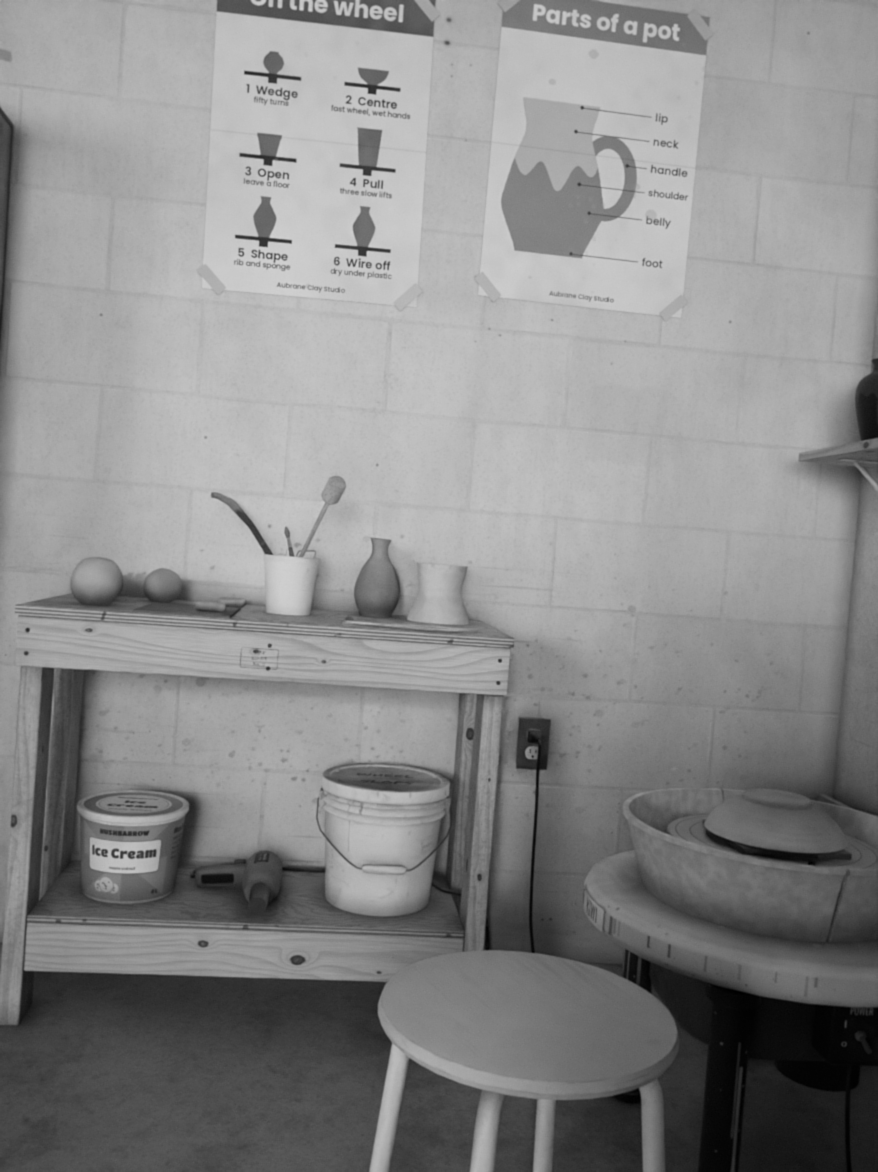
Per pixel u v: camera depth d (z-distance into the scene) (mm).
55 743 2136
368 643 1907
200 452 2274
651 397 2371
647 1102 1050
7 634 2249
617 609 2384
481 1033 1023
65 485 2248
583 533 2368
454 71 2296
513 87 2309
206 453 2276
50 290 2229
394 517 2323
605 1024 1064
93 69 2219
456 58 2295
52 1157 1525
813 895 1412
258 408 2283
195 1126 1631
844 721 2423
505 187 2317
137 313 2249
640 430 2372
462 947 1990
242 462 2284
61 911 1936
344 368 2298
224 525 2286
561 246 2335
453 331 2319
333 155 2276
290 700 2316
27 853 1898
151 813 2019
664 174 2352
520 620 2362
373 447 2312
